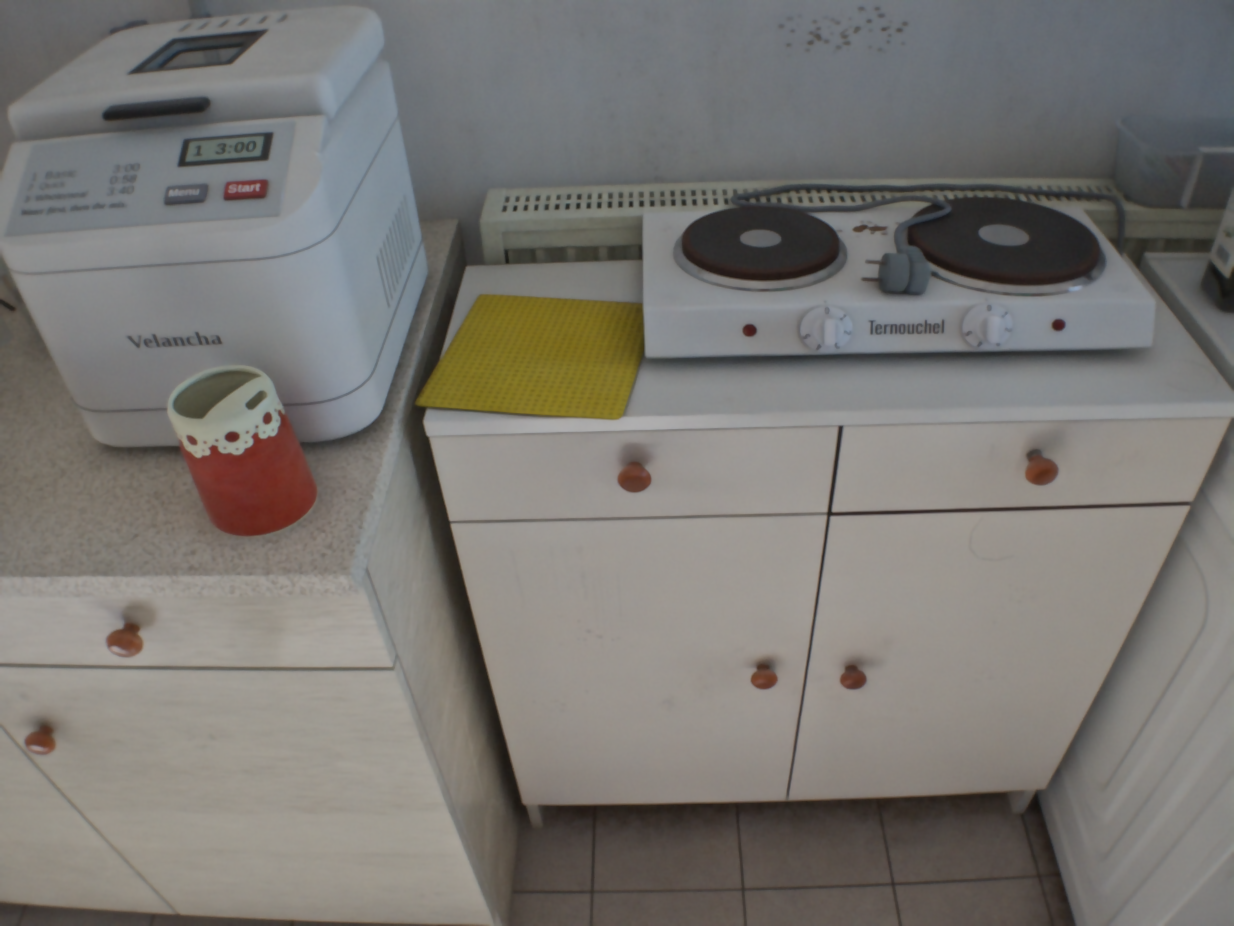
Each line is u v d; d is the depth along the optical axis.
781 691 1.164
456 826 1.037
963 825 1.420
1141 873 1.094
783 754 1.265
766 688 1.115
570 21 1.009
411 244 0.961
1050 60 1.028
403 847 1.068
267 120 0.717
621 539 0.982
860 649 1.107
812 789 1.330
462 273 1.180
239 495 0.722
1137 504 0.952
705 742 1.244
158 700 0.871
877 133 1.094
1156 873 1.048
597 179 1.137
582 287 1.042
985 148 1.103
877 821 1.434
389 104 0.881
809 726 1.218
